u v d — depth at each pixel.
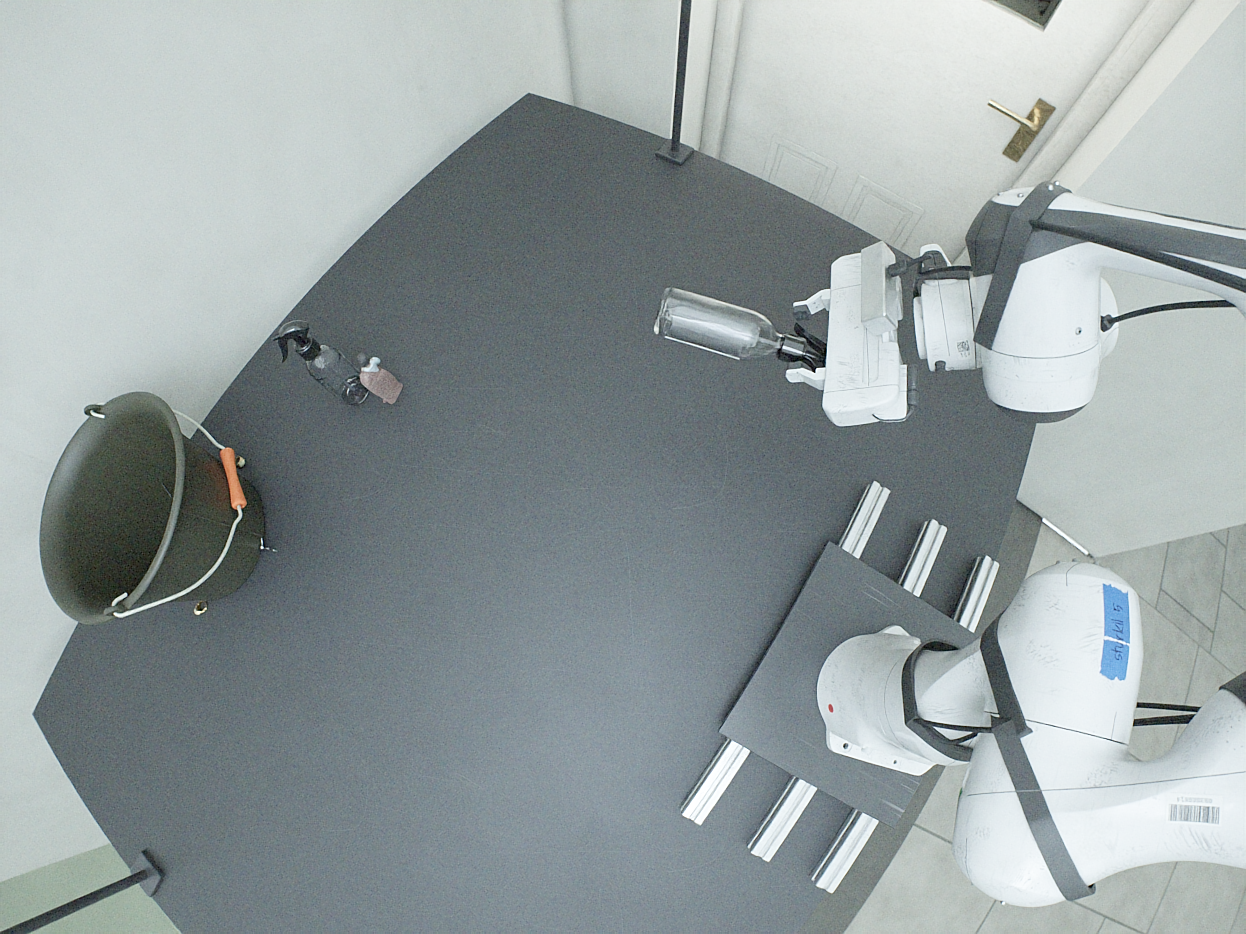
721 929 0.514
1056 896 0.192
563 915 0.525
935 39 0.796
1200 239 0.169
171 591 0.518
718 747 0.598
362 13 0.634
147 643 0.633
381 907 0.521
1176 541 1.489
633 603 0.661
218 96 0.532
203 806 0.553
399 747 0.599
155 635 0.638
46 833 0.712
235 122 0.582
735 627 0.648
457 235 0.869
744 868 0.543
